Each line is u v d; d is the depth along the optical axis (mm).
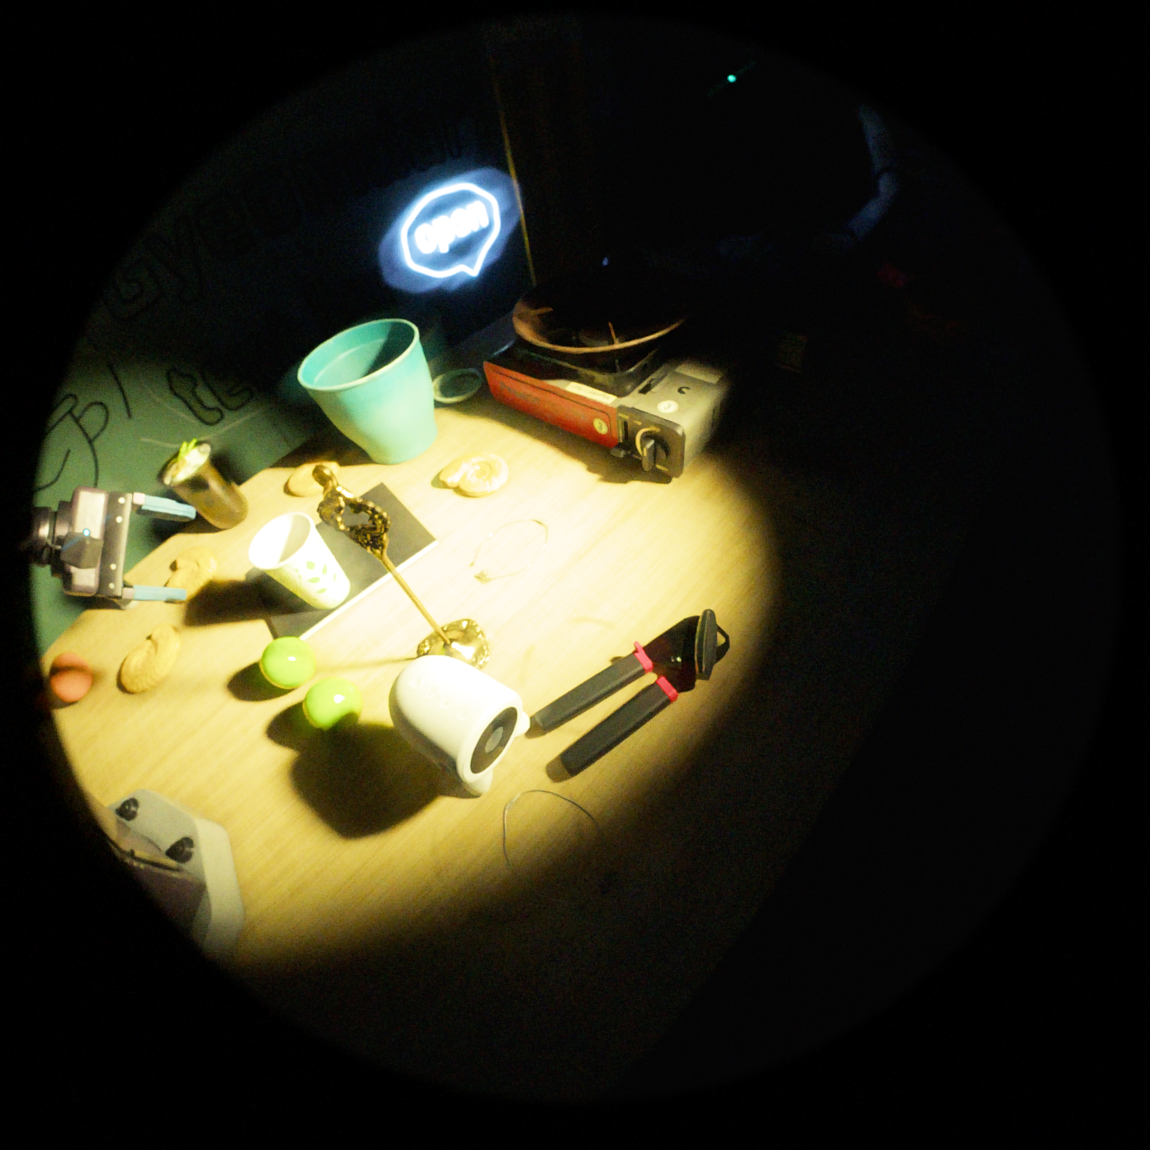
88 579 353
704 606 525
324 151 1070
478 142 1351
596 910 368
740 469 643
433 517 664
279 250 1140
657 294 728
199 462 619
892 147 1715
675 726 452
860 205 2003
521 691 493
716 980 531
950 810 962
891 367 741
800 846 376
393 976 350
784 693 456
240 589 632
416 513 673
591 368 693
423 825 425
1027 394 1743
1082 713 1008
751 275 858
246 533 700
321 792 453
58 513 331
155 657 558
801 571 535
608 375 631
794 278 866
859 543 547
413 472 729
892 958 810
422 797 441
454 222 1455
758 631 499
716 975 534
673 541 584
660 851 390
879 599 501
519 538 620
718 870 374
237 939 368
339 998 340
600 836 403
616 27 4143
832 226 2139
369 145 1148
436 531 647
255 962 358
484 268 1626
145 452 1134
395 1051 311
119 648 598
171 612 625
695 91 4684
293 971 354
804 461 636
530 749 457
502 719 372
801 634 490
